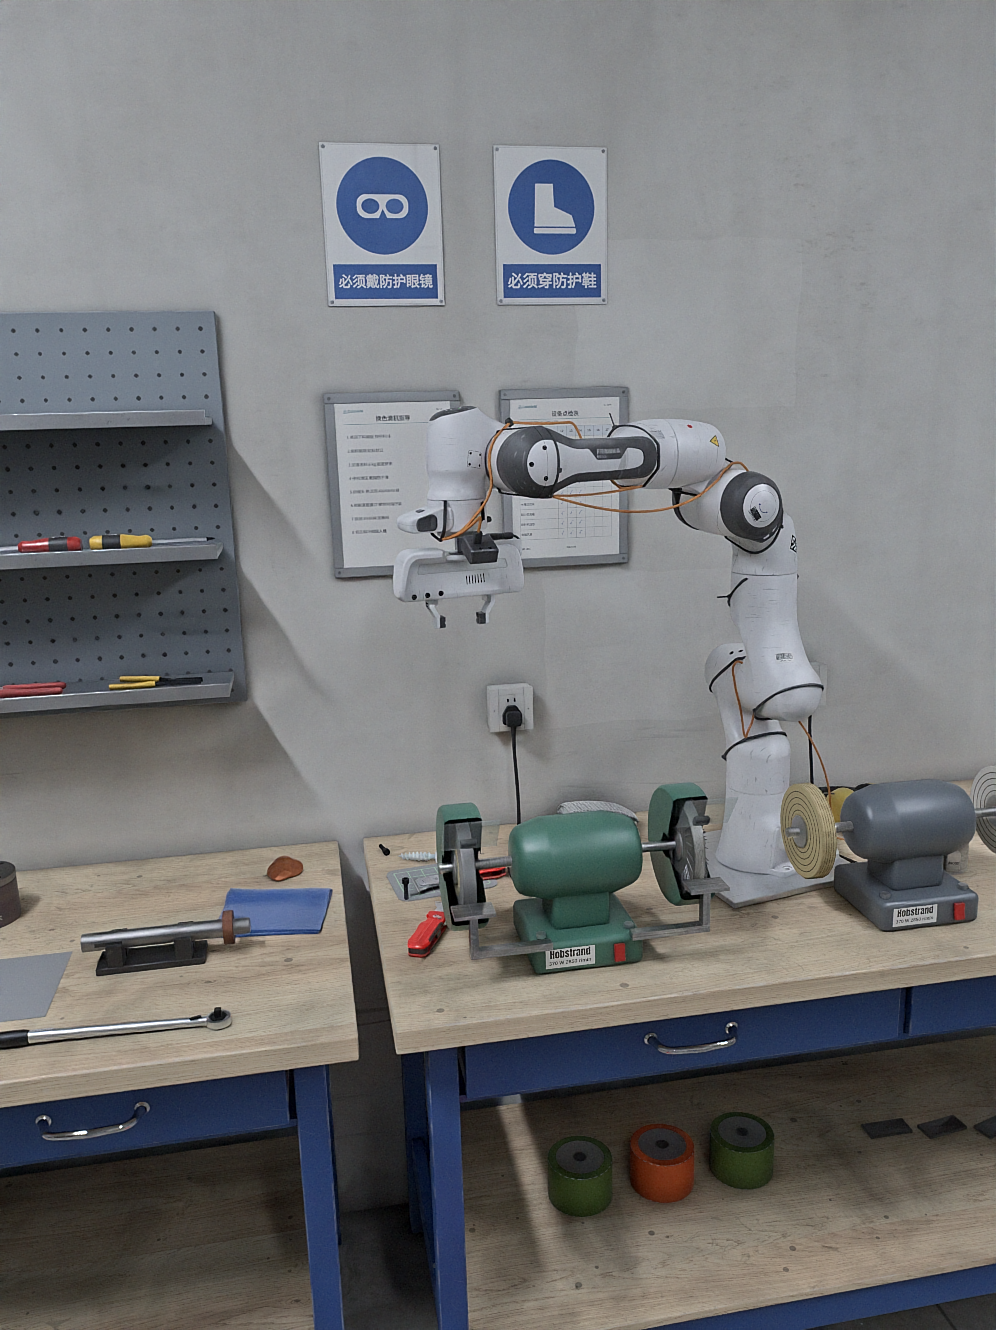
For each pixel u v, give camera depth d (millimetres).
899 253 2048
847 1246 1843
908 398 2118
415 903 1814
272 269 1844
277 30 1764
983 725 2320
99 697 1794
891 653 2239
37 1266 1847
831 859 1631
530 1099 2316
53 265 1779
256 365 1874
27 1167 2131
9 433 1809
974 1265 1809
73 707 1789
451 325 1922
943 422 2144
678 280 1980
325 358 1894
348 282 1869
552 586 2066
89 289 1797
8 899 1772
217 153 1788
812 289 2032
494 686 2077
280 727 2027
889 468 2144
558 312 1952
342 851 2107
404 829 2121
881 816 1661
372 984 2184
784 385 2064
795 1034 1629
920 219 2041
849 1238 1860
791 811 1720
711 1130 2028
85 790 1984
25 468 1826
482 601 2047
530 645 2085
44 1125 1412
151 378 1832
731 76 1917
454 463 1523
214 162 1790
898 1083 2282
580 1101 2251
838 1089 2267
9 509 1836
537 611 2072
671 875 1635
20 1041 1416
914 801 1673
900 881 1696
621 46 1870
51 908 1832
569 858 1561
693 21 1883
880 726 2273
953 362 2119
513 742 2058
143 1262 1850
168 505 1884
